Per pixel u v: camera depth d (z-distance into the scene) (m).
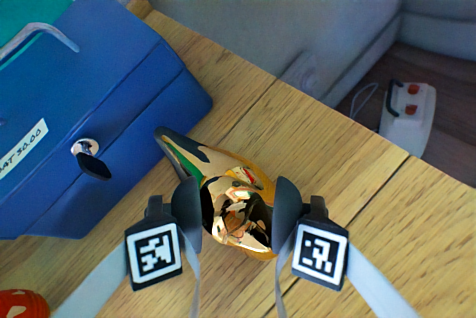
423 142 0.648
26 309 0.192
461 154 0.785
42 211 0.205
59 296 0.243
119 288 0.220
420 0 0.843
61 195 0.208
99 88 0.183
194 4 0.420
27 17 0.306
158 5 0.385
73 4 0.256
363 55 0.901
